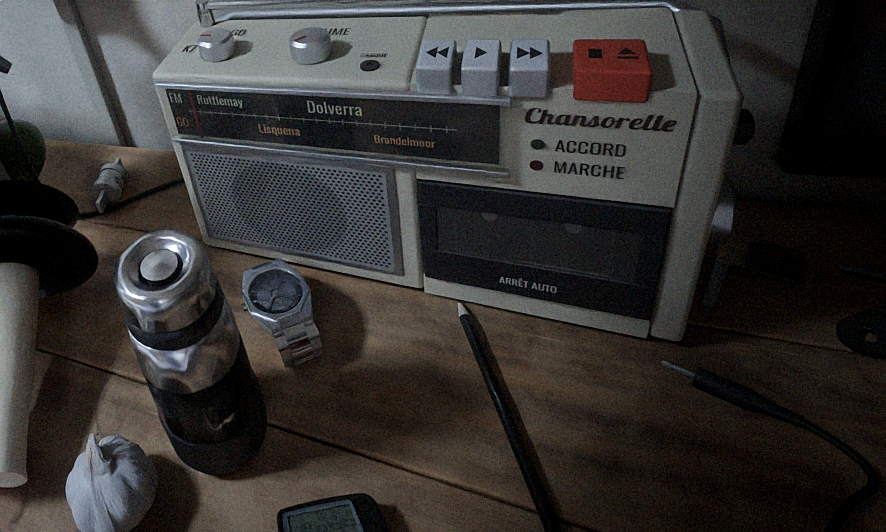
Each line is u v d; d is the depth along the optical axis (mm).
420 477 319
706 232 292
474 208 344
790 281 340
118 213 568
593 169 300
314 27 375
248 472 345
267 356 402
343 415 356
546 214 324
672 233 300
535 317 374
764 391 308
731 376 318
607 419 317
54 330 471
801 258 354
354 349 389
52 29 631
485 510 299
